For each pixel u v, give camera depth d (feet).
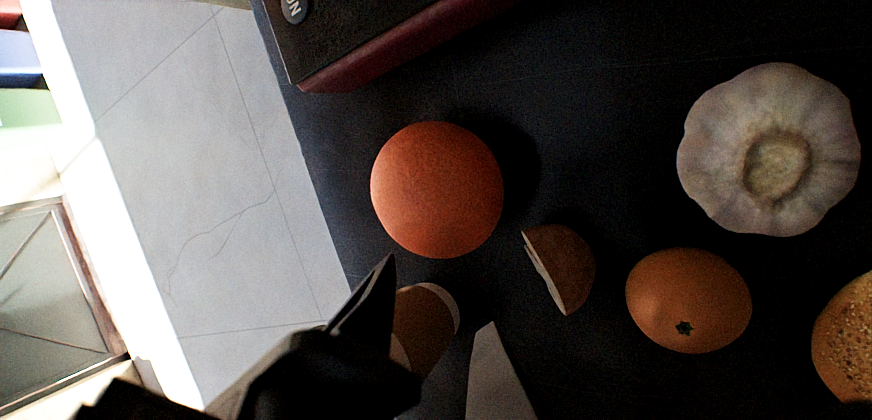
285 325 6.013
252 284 6.166
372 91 0.962
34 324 8.037
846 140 0.445
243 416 0.263
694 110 0.513
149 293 7.815
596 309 0.829
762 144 0.460
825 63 0.584
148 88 6.305
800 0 0.581
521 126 0.817
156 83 6.177
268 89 5.094
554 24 0.745
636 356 0.812
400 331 0.783
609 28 0.705
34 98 7.649
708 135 0.492
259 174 5.527
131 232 7.604
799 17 0.586
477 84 0.840
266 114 5.208
